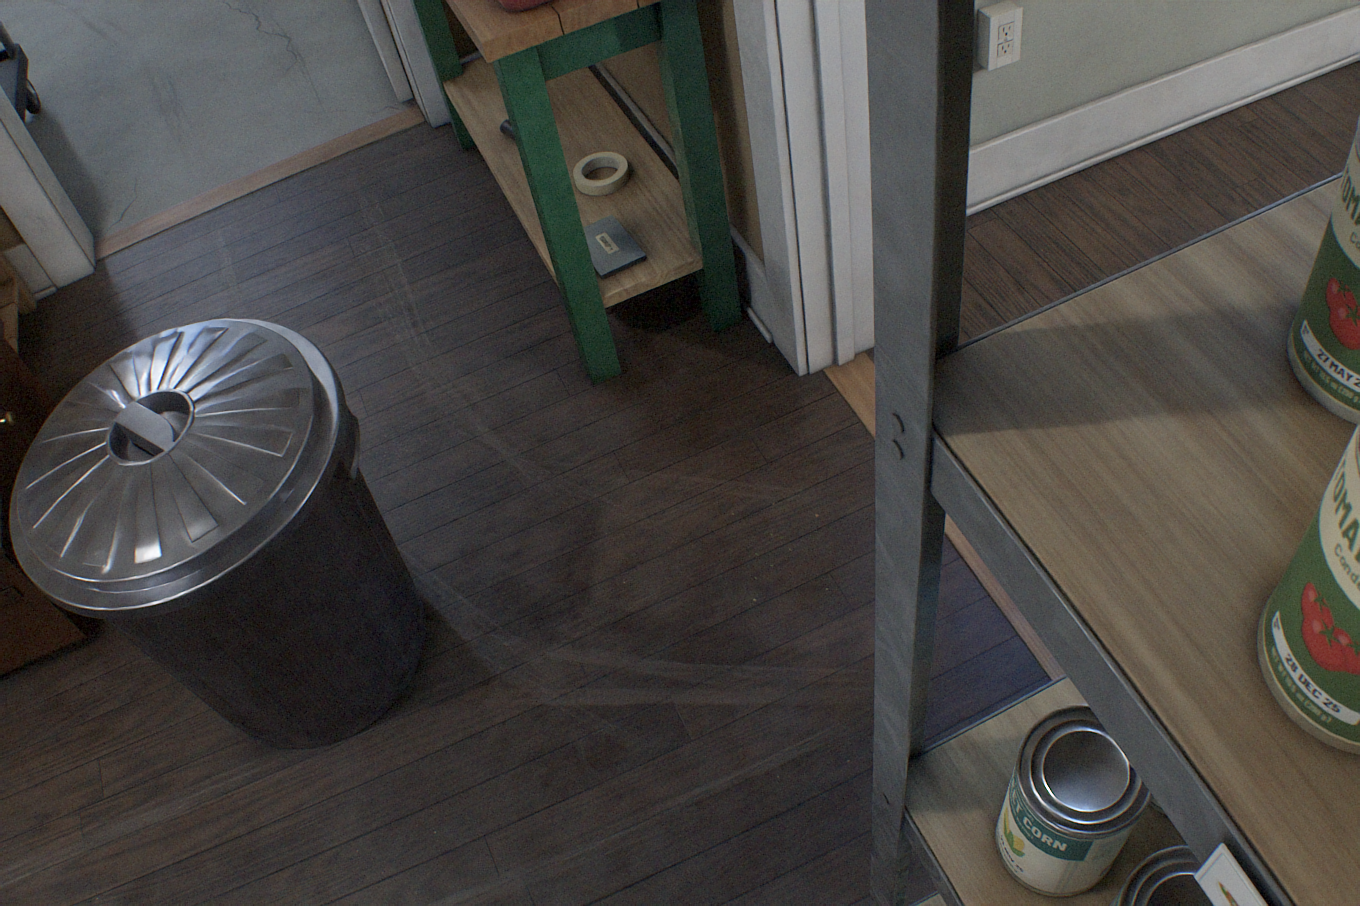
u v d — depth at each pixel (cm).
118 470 139.6
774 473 199.0
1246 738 30.8
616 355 215.2
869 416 203.4
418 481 209.6
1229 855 29.0
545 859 161.1
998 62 204.4
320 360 153.8
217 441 140.7
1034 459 38.2
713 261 208.4
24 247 254.8
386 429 219.1
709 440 205.7
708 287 212.7
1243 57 235.0
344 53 315.1
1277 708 31.2
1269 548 34.6
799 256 189.3
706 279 211.2
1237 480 36.4
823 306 200.1
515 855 162.1
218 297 253.2
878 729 64.8
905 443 41.6
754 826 159.9
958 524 40.6
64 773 180.1
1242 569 34.3
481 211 257.5
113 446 142.9
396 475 211.3
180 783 176.4
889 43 29.5
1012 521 36.8
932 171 30.5
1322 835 28.6
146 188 288.0
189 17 350.3
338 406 147.7
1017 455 38.4
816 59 161.5
